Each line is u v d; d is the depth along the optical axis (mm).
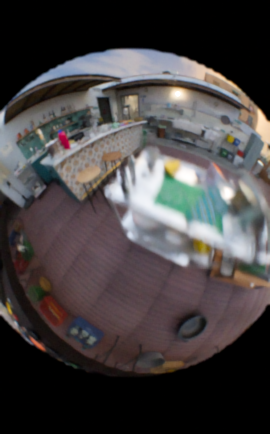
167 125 3020
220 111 1219
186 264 825
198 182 437
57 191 1892
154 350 346
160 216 322
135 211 728
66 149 925
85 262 1067
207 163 2114
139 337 516
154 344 421
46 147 626
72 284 906
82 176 964
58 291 831
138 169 518
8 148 730
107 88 1743
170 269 959
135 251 1114
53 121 1445
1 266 285
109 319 676
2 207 872
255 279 281
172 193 401
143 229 707
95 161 1403
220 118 1464
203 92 939
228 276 505
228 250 235
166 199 382
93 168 1028
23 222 1510
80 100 1565
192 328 469
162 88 1582
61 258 1093
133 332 566
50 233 1317
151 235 677
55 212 1552
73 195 1460
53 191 1921
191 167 496
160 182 447
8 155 836
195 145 2914
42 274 938
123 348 401
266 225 111
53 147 672
